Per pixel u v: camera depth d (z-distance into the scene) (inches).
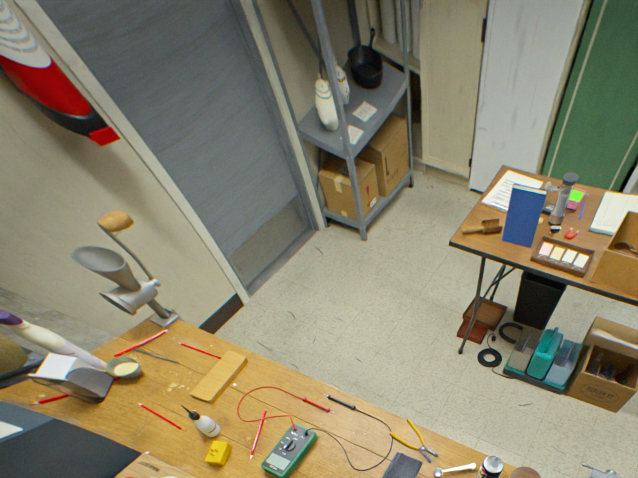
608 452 81.03
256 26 86.73
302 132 95.69
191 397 43.75
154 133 77.48
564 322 98.75
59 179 68.12
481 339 93.58
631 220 61.03
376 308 99.88
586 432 83.27
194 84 81.66
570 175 61.88
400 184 118.15
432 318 98.65
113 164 71.58
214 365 45.98
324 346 93.40
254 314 97.81
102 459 36.49
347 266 107.24
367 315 98.63
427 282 104.92
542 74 99.31
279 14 91.11
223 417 42.60
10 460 32.42
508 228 63.32
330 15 101.71
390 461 40.44
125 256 74.44
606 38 97.16
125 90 74.79
